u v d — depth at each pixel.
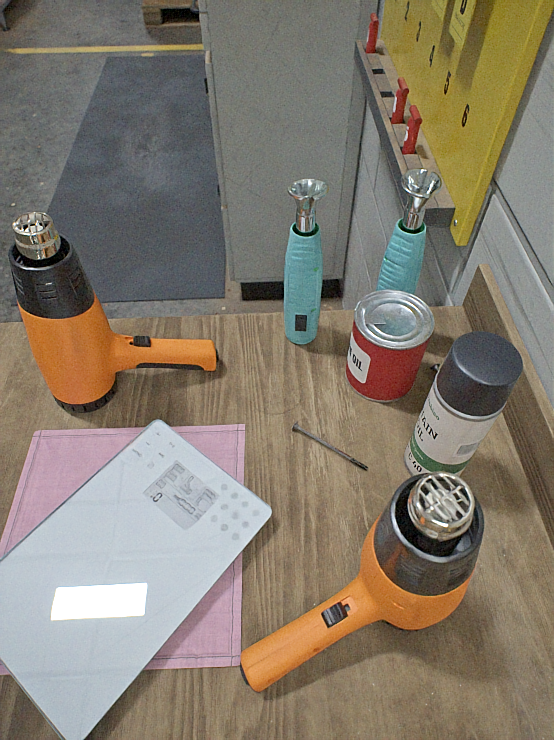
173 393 0.644
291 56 1.303
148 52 3.472
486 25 0.615
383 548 0.342
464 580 0.338
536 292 0.568
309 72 1.336
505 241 0.635
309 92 1.376
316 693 0.447
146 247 2.198
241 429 0.610
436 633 0.476
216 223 2.300
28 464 0.583
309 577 0.507
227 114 1.413
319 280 0.606
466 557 0.299
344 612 0.414
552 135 0.526
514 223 0.615
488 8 0.608
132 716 0.437
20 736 0.429
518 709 0.439
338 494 0.561
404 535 0.333
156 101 3.024
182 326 0.715
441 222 0.754
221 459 0.586
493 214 0.665
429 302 0.941
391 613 0.393
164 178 2.524
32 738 0.428
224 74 1.329
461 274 0.787
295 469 0.579
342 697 0.445
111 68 3.307
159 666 0.458
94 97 3.058
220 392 0.645
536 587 0.501
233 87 1.357
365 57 1.053
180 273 2.096
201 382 0.655
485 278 0.658
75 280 0.487
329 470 0.578
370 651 0.467
